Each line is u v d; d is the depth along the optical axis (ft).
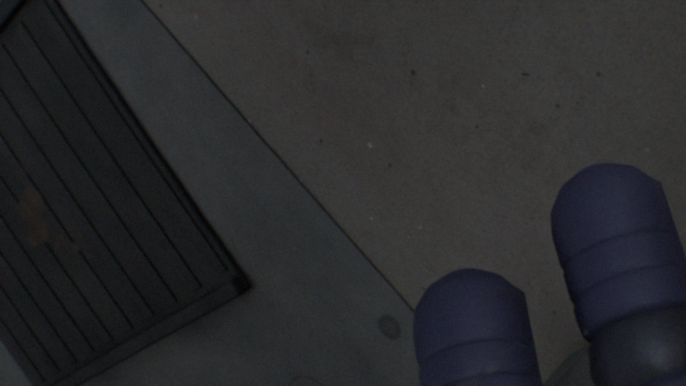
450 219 3.607
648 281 0.452
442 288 0.484
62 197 4.656
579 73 3.101
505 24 3.155
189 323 4.512
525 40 3.145
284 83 3.719
